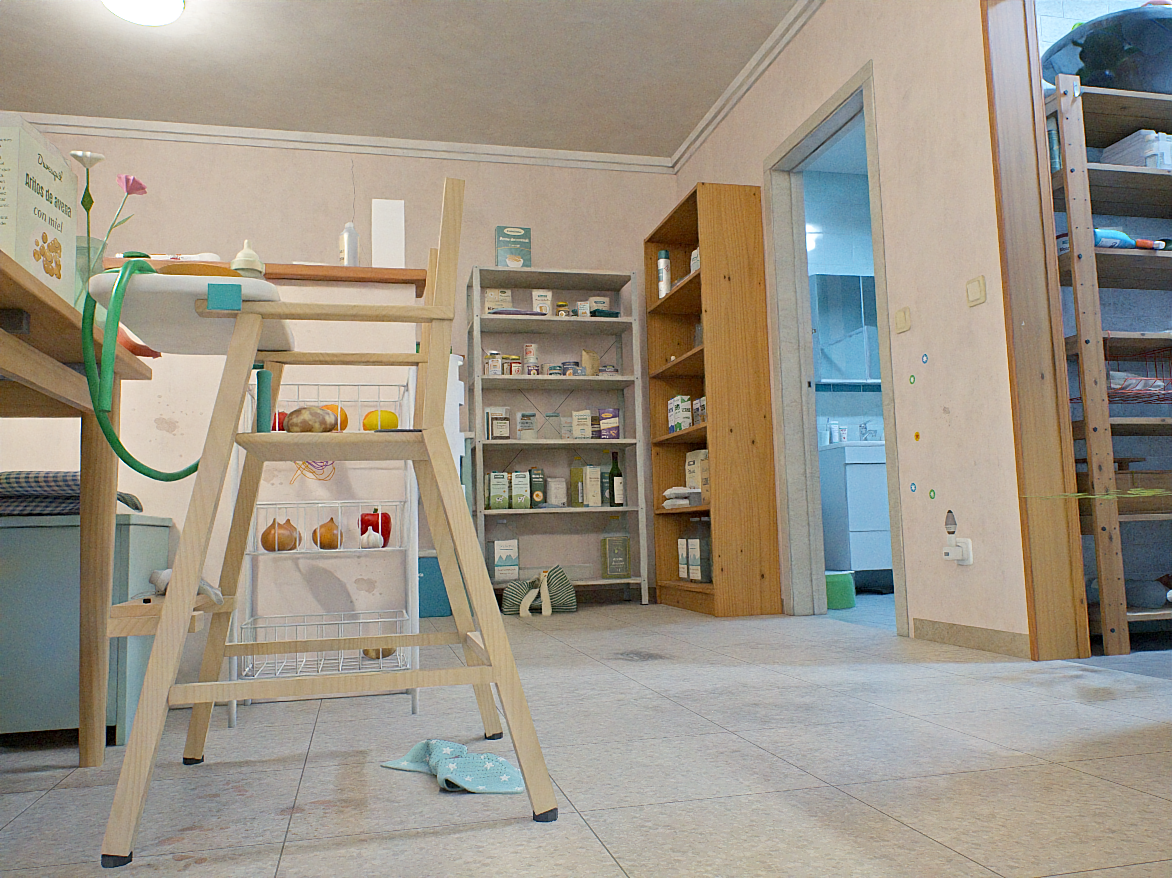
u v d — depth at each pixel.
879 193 3.321
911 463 3.148
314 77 4.382
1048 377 2.654
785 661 2.685
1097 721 1.784
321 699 2.274
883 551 5.043
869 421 5.446
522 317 4.819
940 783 1.394
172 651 1.201
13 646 1.792
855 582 5.486
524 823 1.260
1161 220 3.320
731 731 1.788
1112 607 2.629
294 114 4.758
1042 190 2.715
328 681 1.242
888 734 1.725
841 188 5.753
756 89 4.375
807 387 4.135
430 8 3.836
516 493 4.800
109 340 1.179
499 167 5.247
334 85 4.465
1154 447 3.206
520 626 3.903
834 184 5.745
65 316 1.310
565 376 4.839
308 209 4.970
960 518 2.890
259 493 2.293
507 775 1.457
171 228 4.795
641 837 1.189
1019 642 2.629
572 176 5.345
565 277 4.998
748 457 4.162
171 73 4.307
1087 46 2.955
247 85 4.441
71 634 1.818
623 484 5.210
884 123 3.302
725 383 4.174
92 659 1.665
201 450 2.272
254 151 4.937
